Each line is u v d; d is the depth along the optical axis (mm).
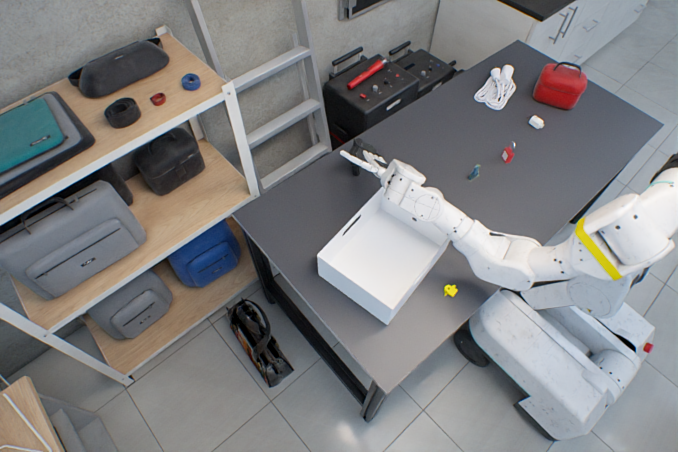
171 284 1899
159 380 1756
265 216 1361
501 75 1691
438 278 1236
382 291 1209
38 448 1057
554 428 1485
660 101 2764
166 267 1948
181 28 1302
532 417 1580
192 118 1547
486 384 1746
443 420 1669
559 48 2292
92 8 1084
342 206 1383
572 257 909
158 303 1690
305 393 1731
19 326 1109
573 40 2378
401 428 1654
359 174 1459
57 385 1737
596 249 863
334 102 1781
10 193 903
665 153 2491
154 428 1650
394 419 1674
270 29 1547
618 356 1439
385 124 1597
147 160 1373
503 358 1511
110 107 1011
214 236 1704
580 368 1411
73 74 1111
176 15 1262
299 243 1304
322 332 1878
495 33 2028
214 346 1841
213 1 1316
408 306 1188
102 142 994
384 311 1100
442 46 2328
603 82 2869
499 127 1590
